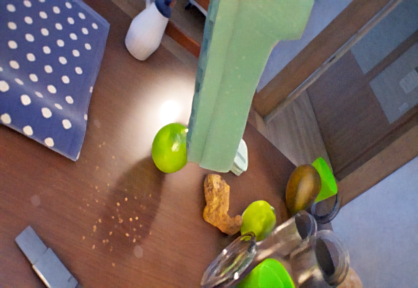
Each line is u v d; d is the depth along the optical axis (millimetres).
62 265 237
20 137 264
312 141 3870
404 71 3658
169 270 330
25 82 281
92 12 423
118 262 287
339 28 2285
